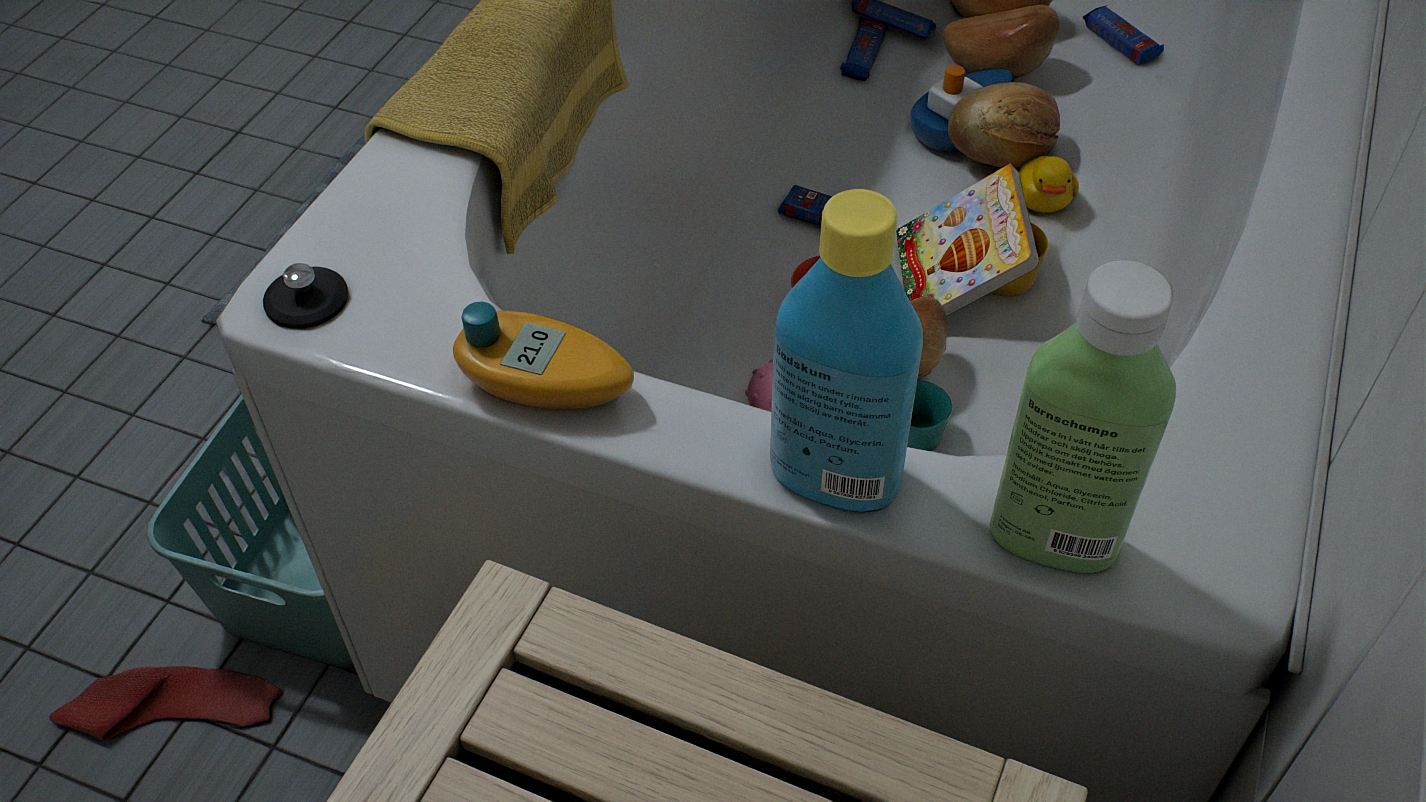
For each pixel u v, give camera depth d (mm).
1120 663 768
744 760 735
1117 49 1784
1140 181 1603
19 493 1518
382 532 1003
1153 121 1680
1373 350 768
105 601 1421
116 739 1316
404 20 2130
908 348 685
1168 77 1739
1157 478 795
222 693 1340
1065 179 1520
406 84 1053
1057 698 818
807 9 1724
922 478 797
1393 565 591
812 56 1743
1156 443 666
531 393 814
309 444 949
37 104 1997
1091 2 1862
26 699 1346
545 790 865
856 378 693
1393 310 746
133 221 1821
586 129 1176
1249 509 780
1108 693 794
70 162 1906
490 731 664
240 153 1915
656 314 1427
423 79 1053
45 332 1685
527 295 1126
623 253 1348
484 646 694
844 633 858
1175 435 817
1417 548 562
